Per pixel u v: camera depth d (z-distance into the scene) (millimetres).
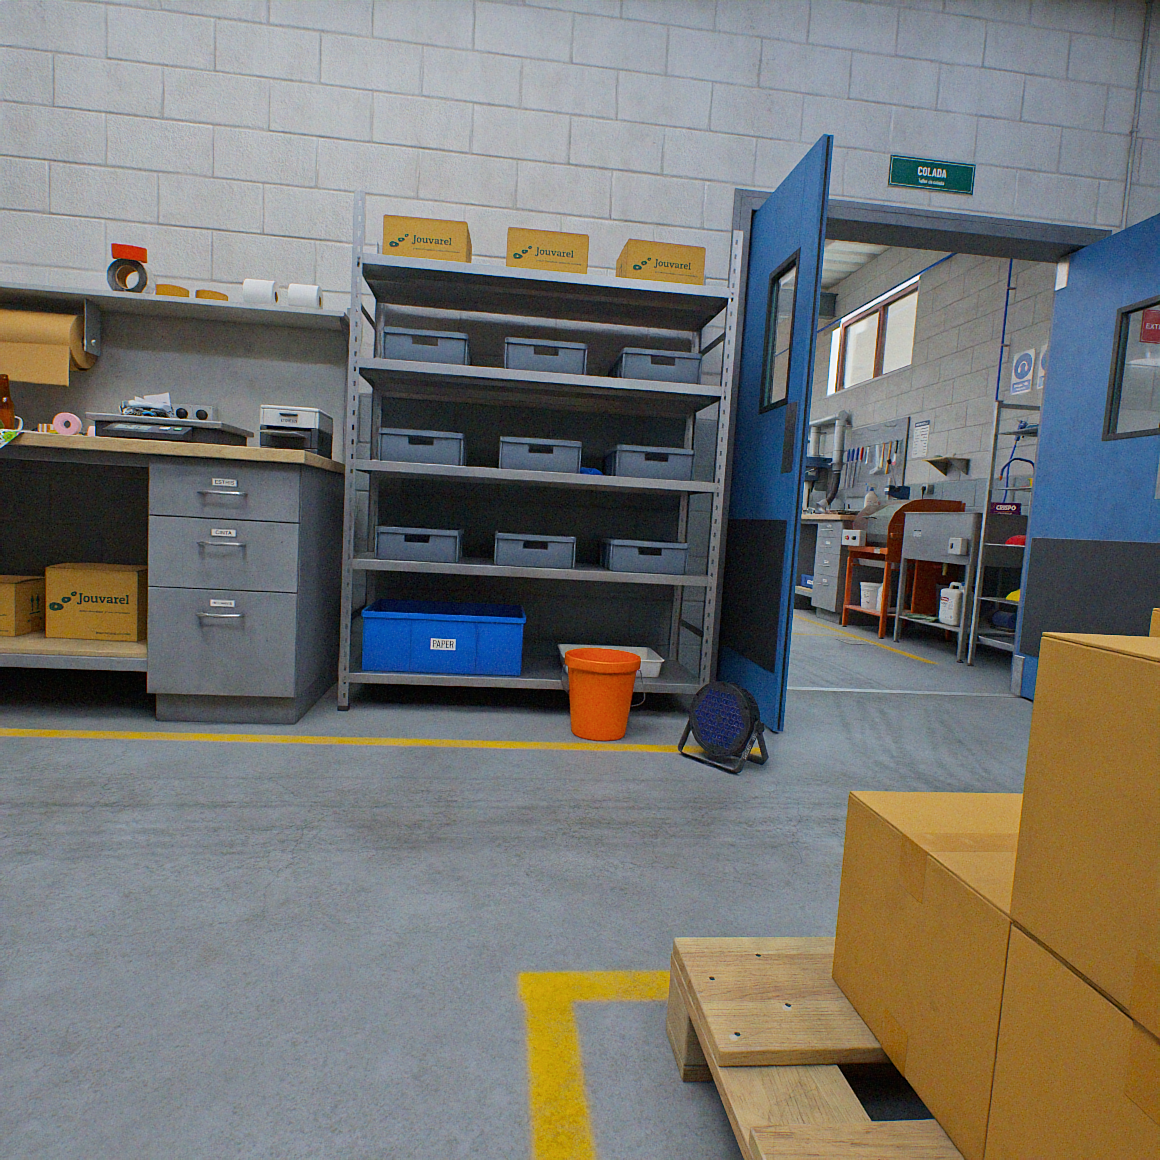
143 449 2203
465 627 2662
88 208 2832
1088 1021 559
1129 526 2943
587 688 2394
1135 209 3281
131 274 2873
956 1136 708
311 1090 911
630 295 2756
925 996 767
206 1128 847
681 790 2018
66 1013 1020
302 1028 1018
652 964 1214
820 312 7721
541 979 1157
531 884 1454
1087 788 568
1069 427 3283
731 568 3153
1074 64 3192
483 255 3004
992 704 3331
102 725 2282
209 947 1188
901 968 812
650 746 2400
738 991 930
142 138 2830
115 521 2946
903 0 3089
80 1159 799
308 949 1199
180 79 2825
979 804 925
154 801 1741
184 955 1164
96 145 2815
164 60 2813
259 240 2908
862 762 2364
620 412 3122
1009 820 878
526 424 3084
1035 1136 606
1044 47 3171
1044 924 605
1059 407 3348
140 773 1909
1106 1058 542
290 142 2887
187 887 1367
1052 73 3185
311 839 1592
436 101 2930
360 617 3084
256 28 2837
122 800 1735
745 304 3163
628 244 2674
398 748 2230
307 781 1922
